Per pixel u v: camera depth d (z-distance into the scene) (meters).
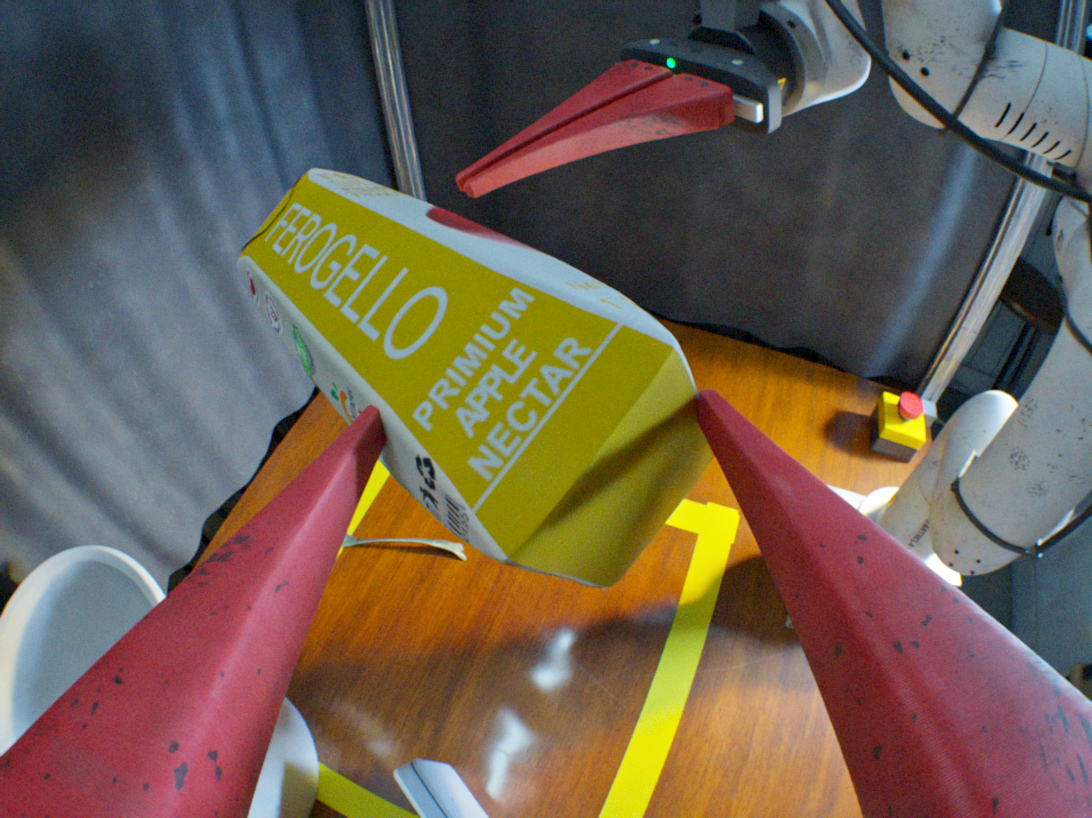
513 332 0.106
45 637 0.293
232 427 0.610
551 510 0.096
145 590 0.286
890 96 0.438
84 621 0.333
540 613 0.540
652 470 0.116
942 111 0.138
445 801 0.315
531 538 0.096
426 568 0.577
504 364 0.104
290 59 0.484
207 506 0.615
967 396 1.600
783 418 0.687
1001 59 0.150
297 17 0.457
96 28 0.248
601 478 0.101
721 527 0.591
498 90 0.629
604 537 0.118
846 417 0.682
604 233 0.767
